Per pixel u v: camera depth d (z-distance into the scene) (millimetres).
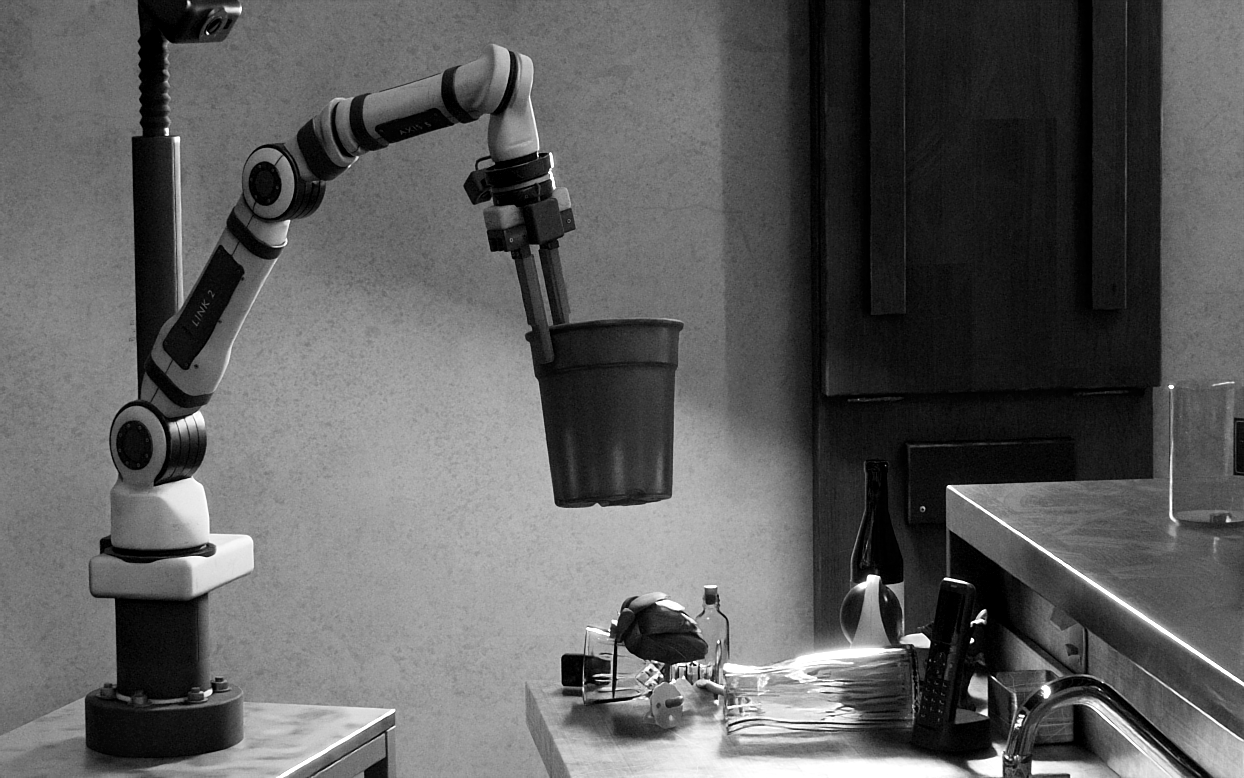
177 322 3657
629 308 4814
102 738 3680
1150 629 3126
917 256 4753
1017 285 4774
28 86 4689
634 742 3617
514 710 4842
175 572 3656
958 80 4737
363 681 4813
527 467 4816
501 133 3453
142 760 3647
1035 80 4751
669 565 4852
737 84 4806
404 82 4750
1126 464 4868
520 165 3446
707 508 4851
